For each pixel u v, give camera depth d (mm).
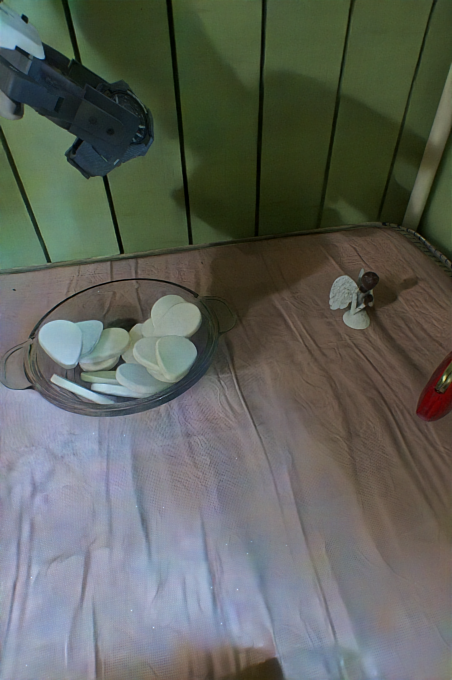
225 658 297
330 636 306
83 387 435
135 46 578
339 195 812
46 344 462
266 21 594
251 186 758
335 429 436
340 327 553
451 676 289
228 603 322
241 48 608
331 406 458
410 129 753
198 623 312
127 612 318
